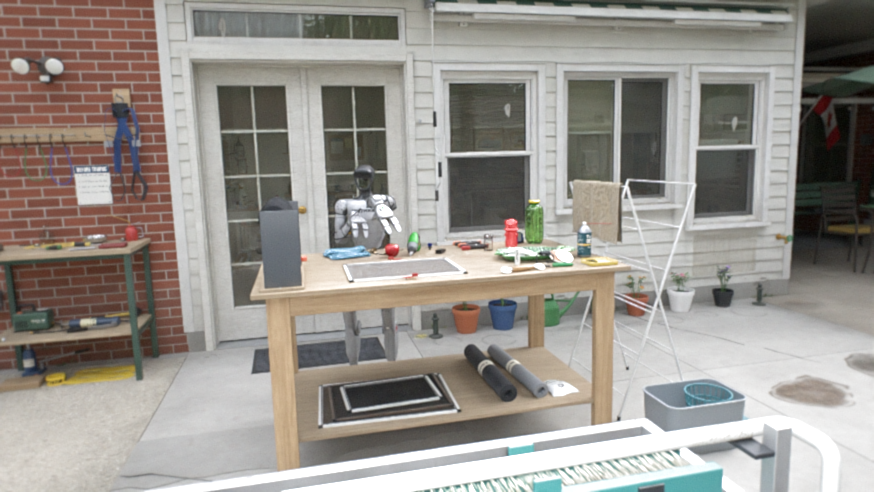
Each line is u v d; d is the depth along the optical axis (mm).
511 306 4415
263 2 3968
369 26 5468
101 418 3110
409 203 4387
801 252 7389
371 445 2739
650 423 1084
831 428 2782
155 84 3877
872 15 6329
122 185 3911
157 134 3920
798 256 7128
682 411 2510
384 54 4175
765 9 4762
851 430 2757
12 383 3547
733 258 5137
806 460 2505
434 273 2470
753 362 3661
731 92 5182
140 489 2422
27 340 3483
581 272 2463
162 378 3664
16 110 3710
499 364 3101
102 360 4027
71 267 3904
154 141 3921
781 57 4982
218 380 3605
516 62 4401
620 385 3359
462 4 4121
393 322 3345
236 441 2814
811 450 2586
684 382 2799
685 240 5006
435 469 703
